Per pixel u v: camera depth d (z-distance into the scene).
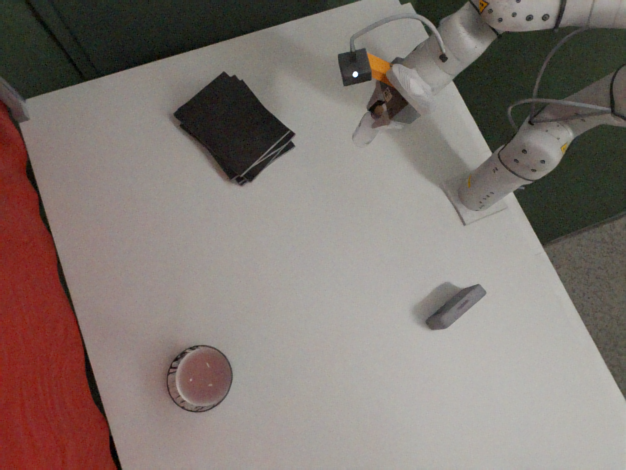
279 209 1.062
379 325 1.013
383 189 1.098
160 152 1.072
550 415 0.995
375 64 0.635
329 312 1.010
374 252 1.055
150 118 1.092
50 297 0.895
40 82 1.561
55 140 1.057
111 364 0.943
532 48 1.489
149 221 1.027
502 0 0.522
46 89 1.598
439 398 0.984
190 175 1.064
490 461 0.960
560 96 1.441
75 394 0.862
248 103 1.075
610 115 0.650
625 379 1.819
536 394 1.004
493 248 1.084
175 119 1.097
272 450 0.928
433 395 0.984
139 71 1.121
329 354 0.987
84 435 0.807
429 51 0.628
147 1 1.502
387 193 1.096
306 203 1.071
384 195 1.094
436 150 1.138
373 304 1.024
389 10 1.234
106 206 1.028
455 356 1.010
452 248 1.075
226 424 0.933
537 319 1.048
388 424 0.961
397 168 1.115
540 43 1.449
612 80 0.635
